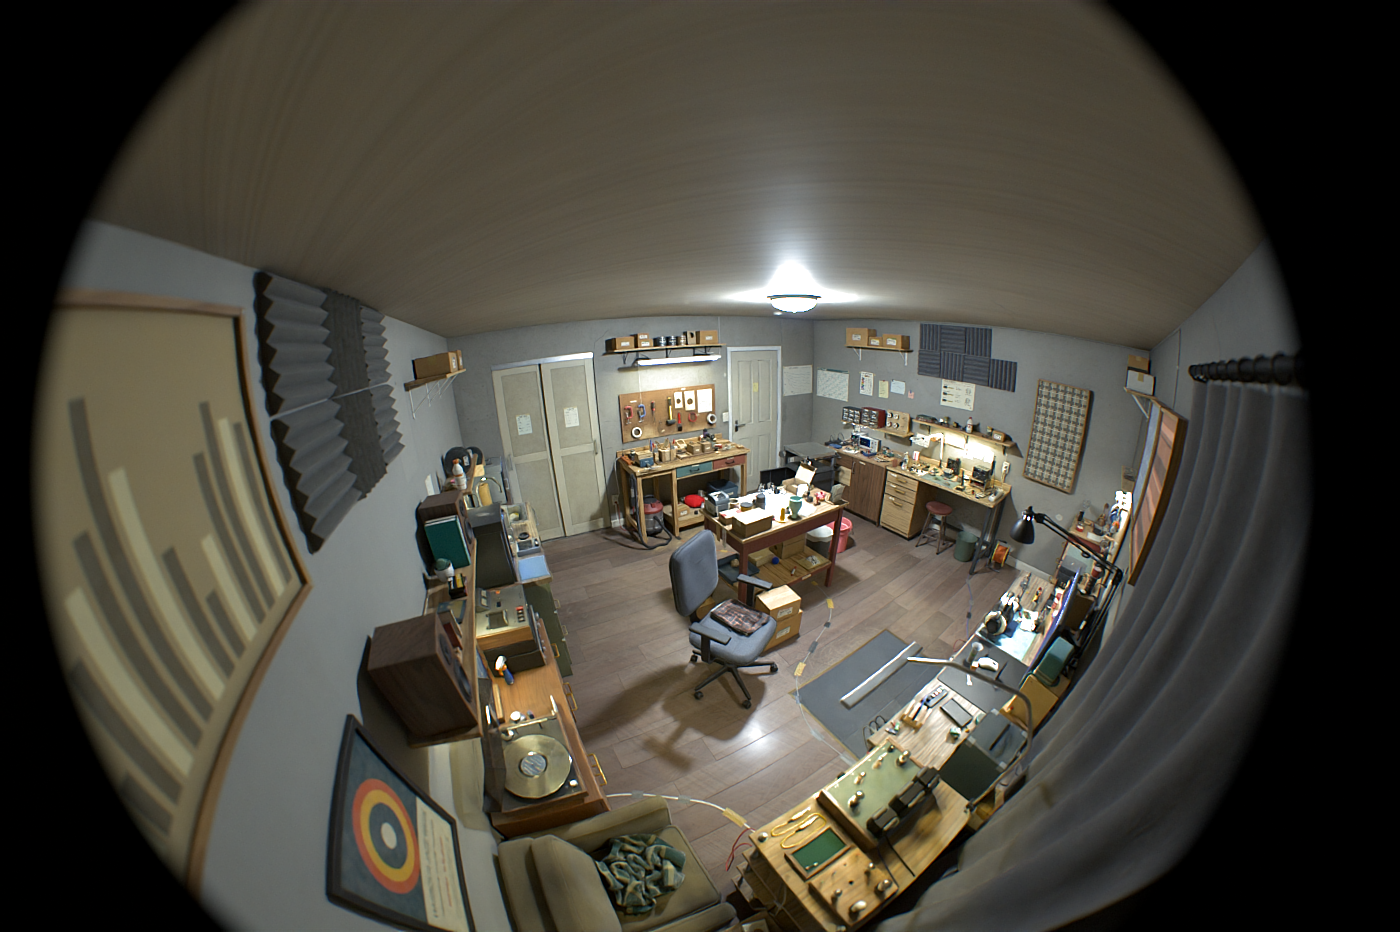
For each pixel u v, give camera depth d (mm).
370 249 540
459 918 354
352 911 150
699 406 4629
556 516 4315
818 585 3248
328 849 209
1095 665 551
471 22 119
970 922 164
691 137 380
